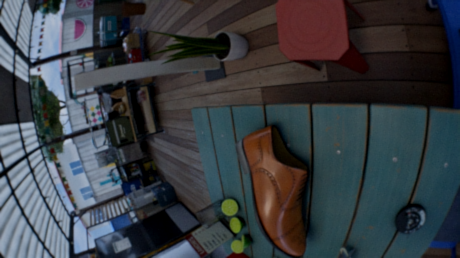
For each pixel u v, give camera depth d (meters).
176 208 3.213
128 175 4.215
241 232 0.549
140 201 3.459
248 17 1.122
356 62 0.526
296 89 1.033
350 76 0.757
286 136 0.326
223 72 1.466
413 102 0.515
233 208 0.501
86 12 5.629
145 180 4.624
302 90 1.004
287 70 1.041
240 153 0.338
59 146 6.666
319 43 0.464
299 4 0.459
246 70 1.303
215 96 1.655
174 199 3.576
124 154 3.805
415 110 0.141
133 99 4.285
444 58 0.298
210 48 1.060
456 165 0.084
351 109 0.221
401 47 0.489
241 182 0.472
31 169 1.796
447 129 0.099
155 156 3.998
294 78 1.021
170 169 3.343
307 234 0.336
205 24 1.480
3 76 0.995
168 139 2.939
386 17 0.490
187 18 1.662
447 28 0.172
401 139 0.166
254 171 0.316
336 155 0.256
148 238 2.436
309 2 0.432
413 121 0.147
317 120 0.270
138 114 4.322
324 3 0.398
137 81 3.701
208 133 0.528
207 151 0.561
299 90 1.020
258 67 1.202
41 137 5.628
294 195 0.278
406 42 0.457
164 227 2.718
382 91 0.641
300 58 0.531
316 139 0.279
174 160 2.999
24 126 1.920
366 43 0.631
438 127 0.113
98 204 3.647
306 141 0.296
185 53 0.933
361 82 0.719
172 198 3.542
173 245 2.414
